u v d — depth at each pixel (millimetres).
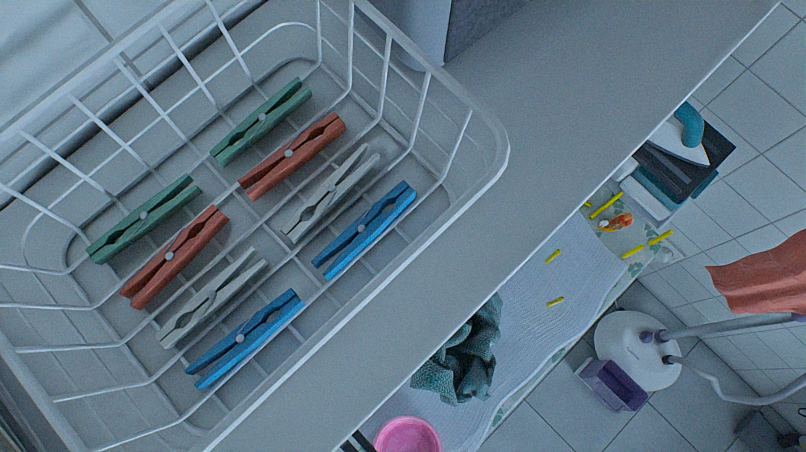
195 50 361
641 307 1932
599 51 360
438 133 344
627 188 1117
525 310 1049
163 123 346
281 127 345
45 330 312
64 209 331
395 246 325
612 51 360
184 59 296
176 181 319
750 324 1256
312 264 322
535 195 333
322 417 299
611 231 1090
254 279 320
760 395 1845
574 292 1058
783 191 1142
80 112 326
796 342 1476
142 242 325
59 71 294
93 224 328
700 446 1808
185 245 309
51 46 279
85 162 339
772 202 1189
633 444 1811
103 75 319
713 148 1038
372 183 330
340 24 365
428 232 234
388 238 326
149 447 295
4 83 274
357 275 320
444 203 332
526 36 363
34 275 289
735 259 1434
